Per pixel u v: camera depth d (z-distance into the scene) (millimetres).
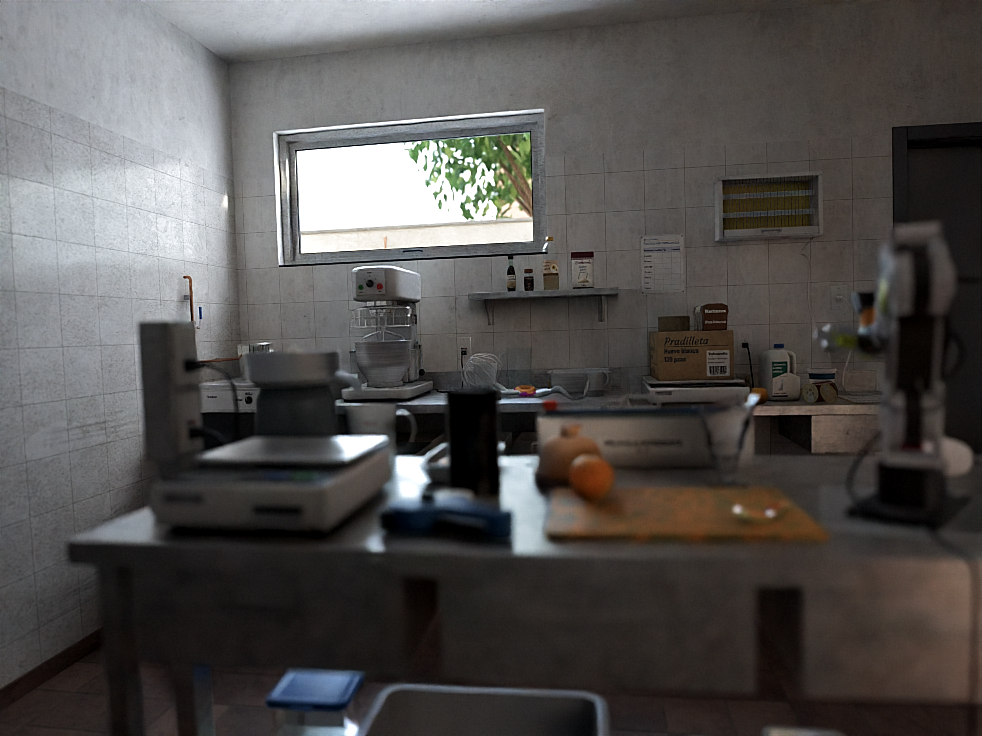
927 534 917
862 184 3215
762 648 2449
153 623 1042
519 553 924
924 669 867
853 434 2708
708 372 2955
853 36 3183
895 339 983
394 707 1552
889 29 3156
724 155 3308
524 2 3108
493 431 1230
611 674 932
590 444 1300
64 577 2461
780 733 1436
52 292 2441
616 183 3397
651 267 3389
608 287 3432
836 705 2060
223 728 2044
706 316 2950
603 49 3370
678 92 3325
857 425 2732
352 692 1485
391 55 3541
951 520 961
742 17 3258
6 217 2247
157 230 3052
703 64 3299
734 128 3293
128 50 2870
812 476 1316
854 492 1146
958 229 3259
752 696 2132
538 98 3434
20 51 2309
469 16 3232
